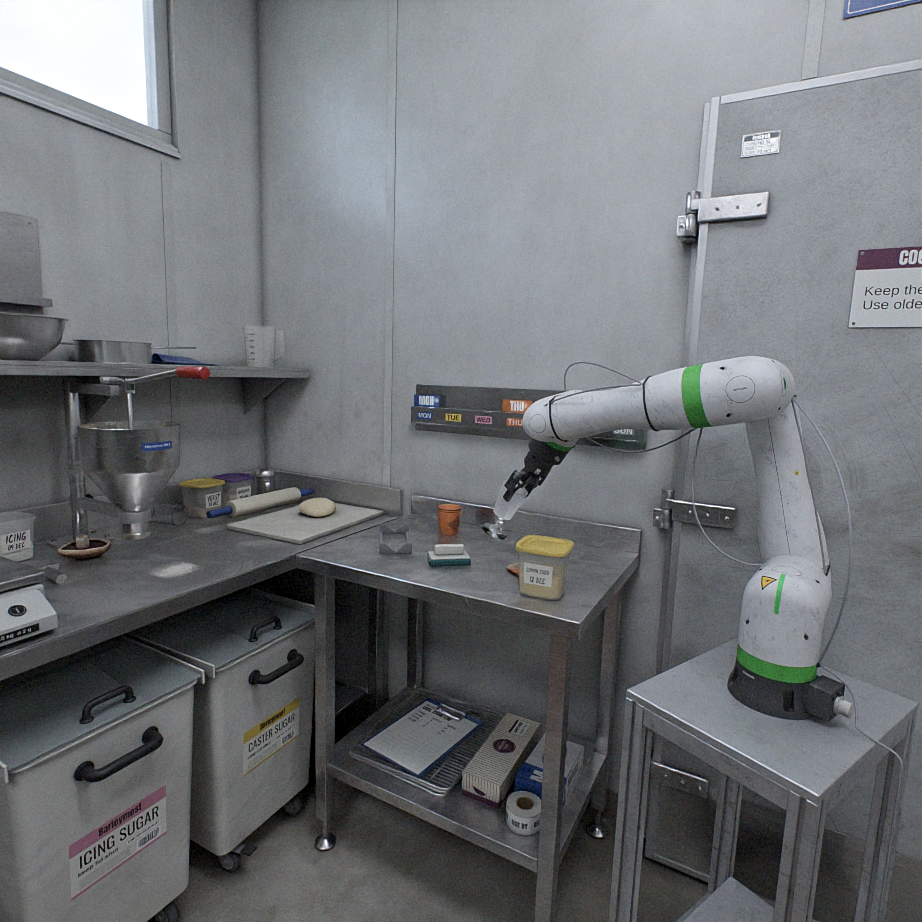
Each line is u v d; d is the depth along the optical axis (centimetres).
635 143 158.3
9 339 138.0
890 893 140.3
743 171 138.6
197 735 151.3
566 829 145.1
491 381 187.4
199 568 150.2
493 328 184.9
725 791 140.2
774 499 119.9
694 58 149.2
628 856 114.2
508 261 180.0
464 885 160.3
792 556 116.1
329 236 212.7
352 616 228.1
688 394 109.5
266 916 149.4
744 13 142.8
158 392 198.1
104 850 124.6
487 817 148.2
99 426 154.9
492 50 174.9
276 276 227.5
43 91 162.6
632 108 157.7
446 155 186.2
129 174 182.5
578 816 150.3
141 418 193.7
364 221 204.4
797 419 113.2
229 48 208.9
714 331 145.6
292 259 222.5
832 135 129.5
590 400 124.3
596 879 163.5
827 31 135.3
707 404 107.8
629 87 157.5
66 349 171.5
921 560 130.2
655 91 154.5
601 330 168.4
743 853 156.1
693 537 153.5
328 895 155.9
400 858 168.4
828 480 137.2
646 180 158.0
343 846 172.0
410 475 207.0
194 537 176.8
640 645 173.2
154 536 176.5
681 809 163.1
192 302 205.9
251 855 158.2
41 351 146.5
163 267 195.2
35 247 161.7
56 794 114.2
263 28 216.8
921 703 133.2
